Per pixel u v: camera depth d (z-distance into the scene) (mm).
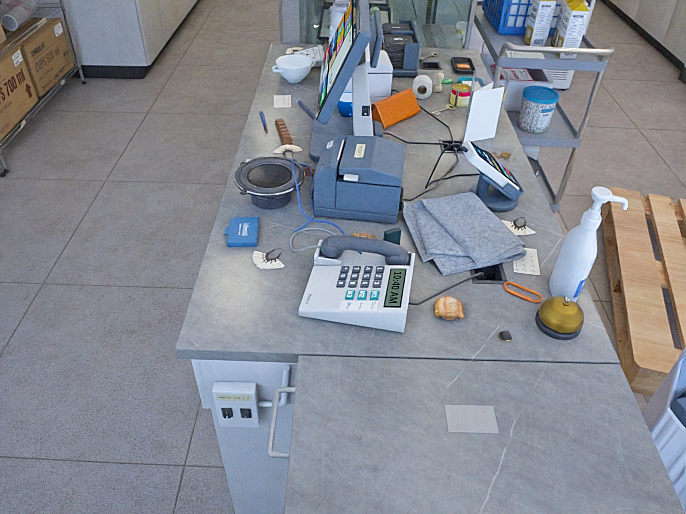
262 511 1405
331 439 851
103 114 3584
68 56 3690
